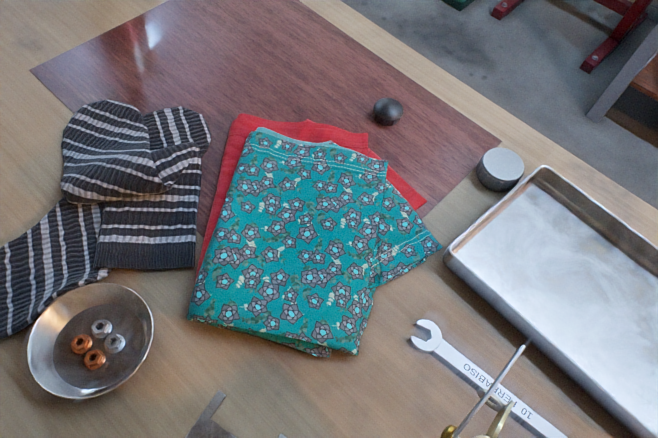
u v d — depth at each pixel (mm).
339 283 396
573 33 2025
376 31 580
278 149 460
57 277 394
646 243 436
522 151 504
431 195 468
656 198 1630
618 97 1702
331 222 424
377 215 434
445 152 495
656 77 1626
